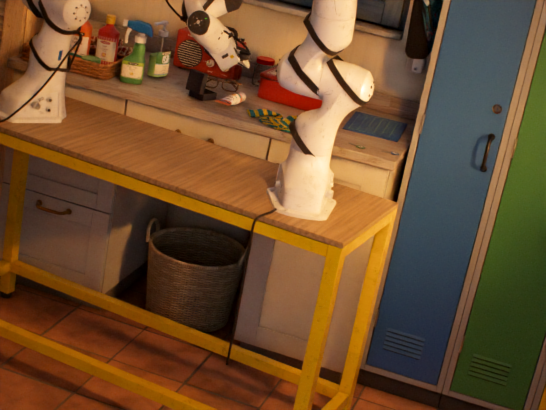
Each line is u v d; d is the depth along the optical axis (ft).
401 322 11.710
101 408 10.708
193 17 10.625
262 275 11.685
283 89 11.985
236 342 12.493
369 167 11.005
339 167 11.100
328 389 10.995
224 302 12.524
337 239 9.198
